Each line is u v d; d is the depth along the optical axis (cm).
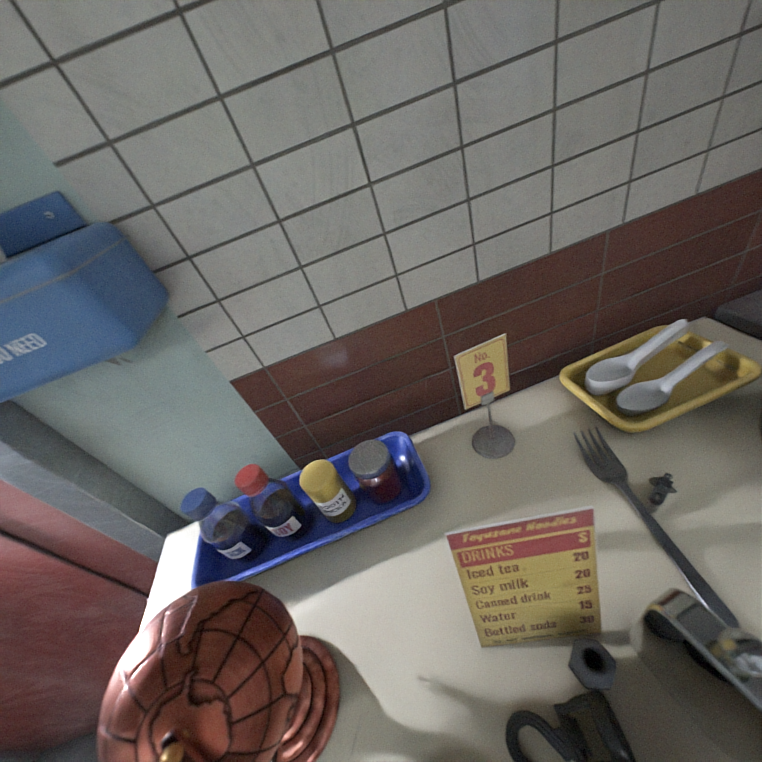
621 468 38.3
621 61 32.5
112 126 27.2
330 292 39.6
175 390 42.6
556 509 37.4
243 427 48.6
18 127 26.1
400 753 27.3
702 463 36.3
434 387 52.5
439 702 28.8
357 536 42.0
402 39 28.1
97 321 25.0
